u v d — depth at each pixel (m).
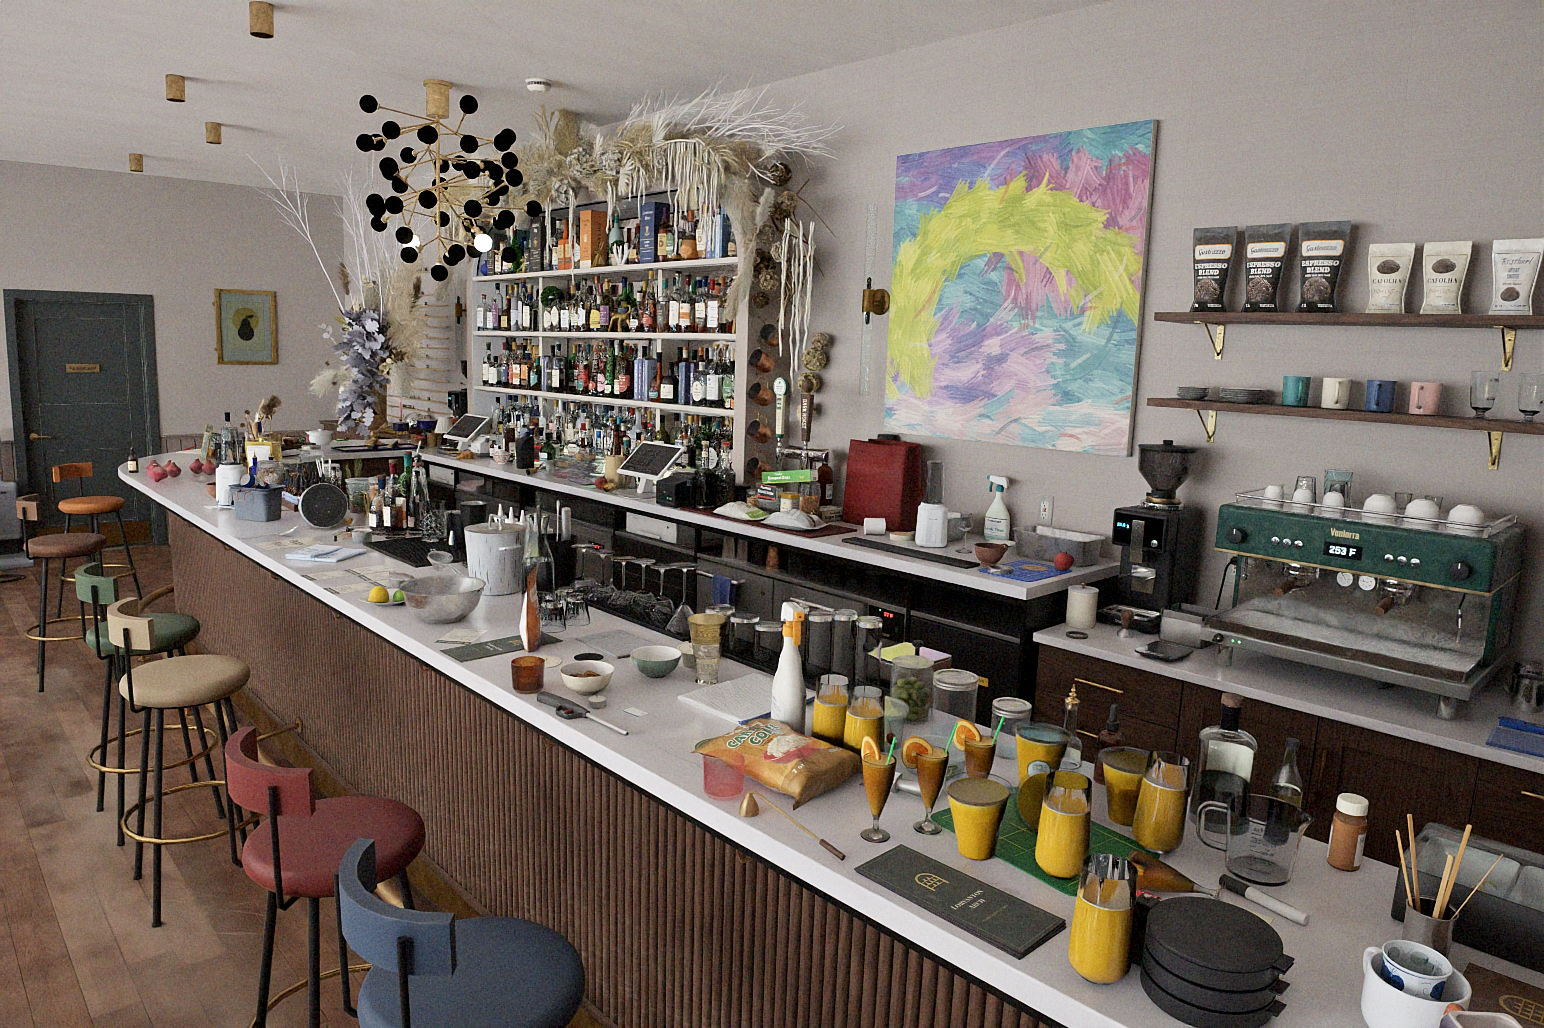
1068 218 3.697
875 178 4.415
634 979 2.290
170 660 3.145
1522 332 2.725
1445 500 2.909
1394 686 2.778
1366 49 2.944
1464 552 2.439
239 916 3.028
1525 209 2.689
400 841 2.070
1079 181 3.649
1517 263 2.621
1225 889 1.385
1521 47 2.653
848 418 4.666
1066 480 3.854
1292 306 3.183
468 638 2.468
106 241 7.777
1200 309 3.279
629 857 2.260
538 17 3.943
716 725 1.956
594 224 5.620
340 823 2.123
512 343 6.415
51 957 2.757
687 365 5.123
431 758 3.037
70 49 4.392
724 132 4.622
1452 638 2.633
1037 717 3.305
